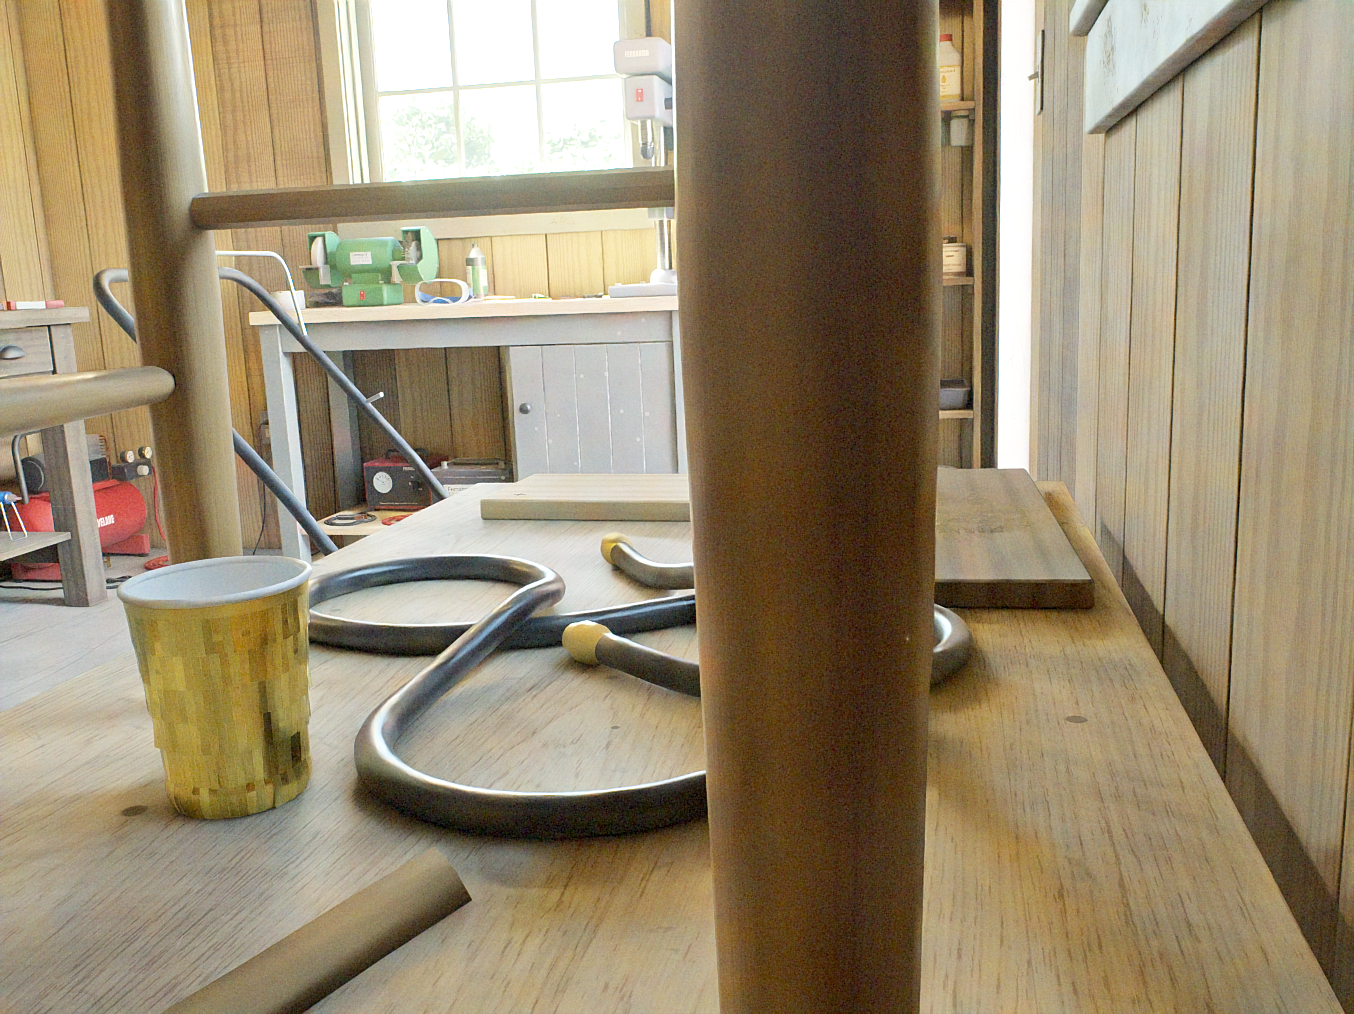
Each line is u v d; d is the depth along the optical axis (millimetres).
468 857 460
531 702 625
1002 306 3241
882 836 196
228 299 4280
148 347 591
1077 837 456
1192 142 720
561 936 402
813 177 172
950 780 511
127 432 4471
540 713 609
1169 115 792
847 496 182
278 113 4106
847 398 179
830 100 170
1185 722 562
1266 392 556
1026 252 3202
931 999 359
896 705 193
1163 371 815
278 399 3782
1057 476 1585
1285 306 524
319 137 4094
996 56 3436
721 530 190
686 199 184
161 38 567
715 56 174
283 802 513
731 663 193
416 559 883
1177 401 768
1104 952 380
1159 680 619
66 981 386
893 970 203
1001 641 693
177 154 577
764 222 175
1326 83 467
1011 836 459
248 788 500
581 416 3604
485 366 4134
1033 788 499
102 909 431
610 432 3596
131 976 388
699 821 482
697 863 448
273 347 3751
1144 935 388
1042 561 793
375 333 3685
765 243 175
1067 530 965
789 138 171
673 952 390
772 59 170
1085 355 1263
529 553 962
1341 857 450
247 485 4411
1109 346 1081
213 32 4096
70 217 4345
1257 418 572
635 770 534
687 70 180
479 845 469
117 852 475
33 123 4301
